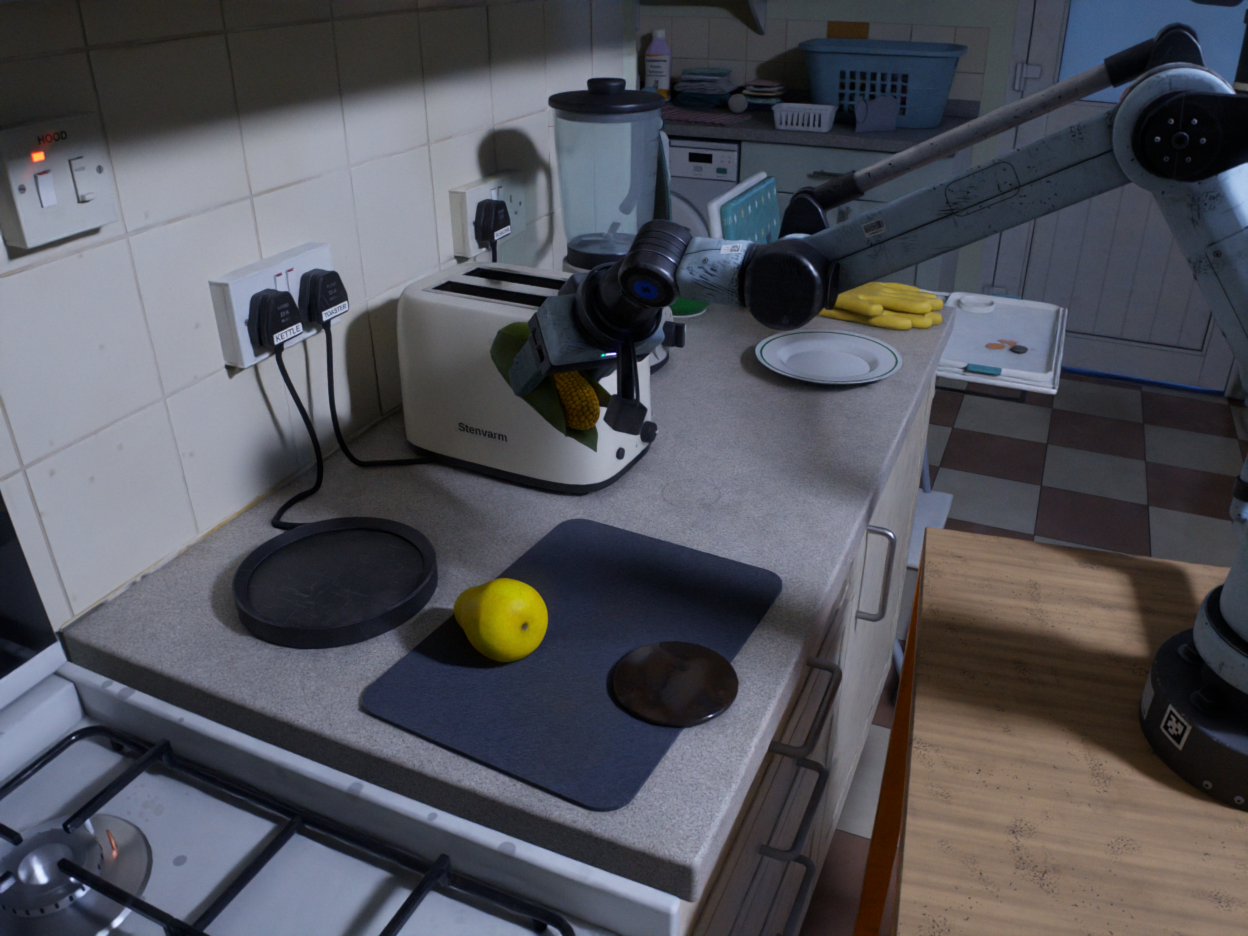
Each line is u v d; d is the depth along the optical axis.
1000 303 2.052
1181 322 3.443
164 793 0.711
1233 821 0.609
